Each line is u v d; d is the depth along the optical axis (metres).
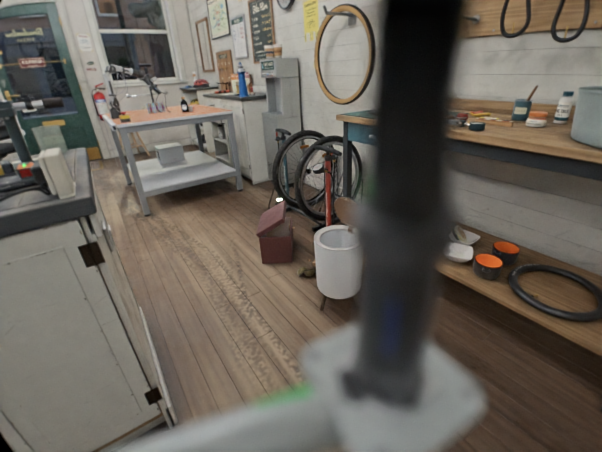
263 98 3.064
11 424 0.721
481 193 1.768
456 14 0.063
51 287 0.683
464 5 0.062
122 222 2.596
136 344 0.870
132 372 0.880
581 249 1.439
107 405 0.862
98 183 3.613
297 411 0.119
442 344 1.337
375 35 0.070
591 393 1.095
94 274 0.733
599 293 1.227
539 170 1.492
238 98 2.965
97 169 4.179
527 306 1.222
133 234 2.388
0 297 0.629
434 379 0.128
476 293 1.628
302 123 3.046
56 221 0.640
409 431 0.111
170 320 1.528
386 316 0.102
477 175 1.758
